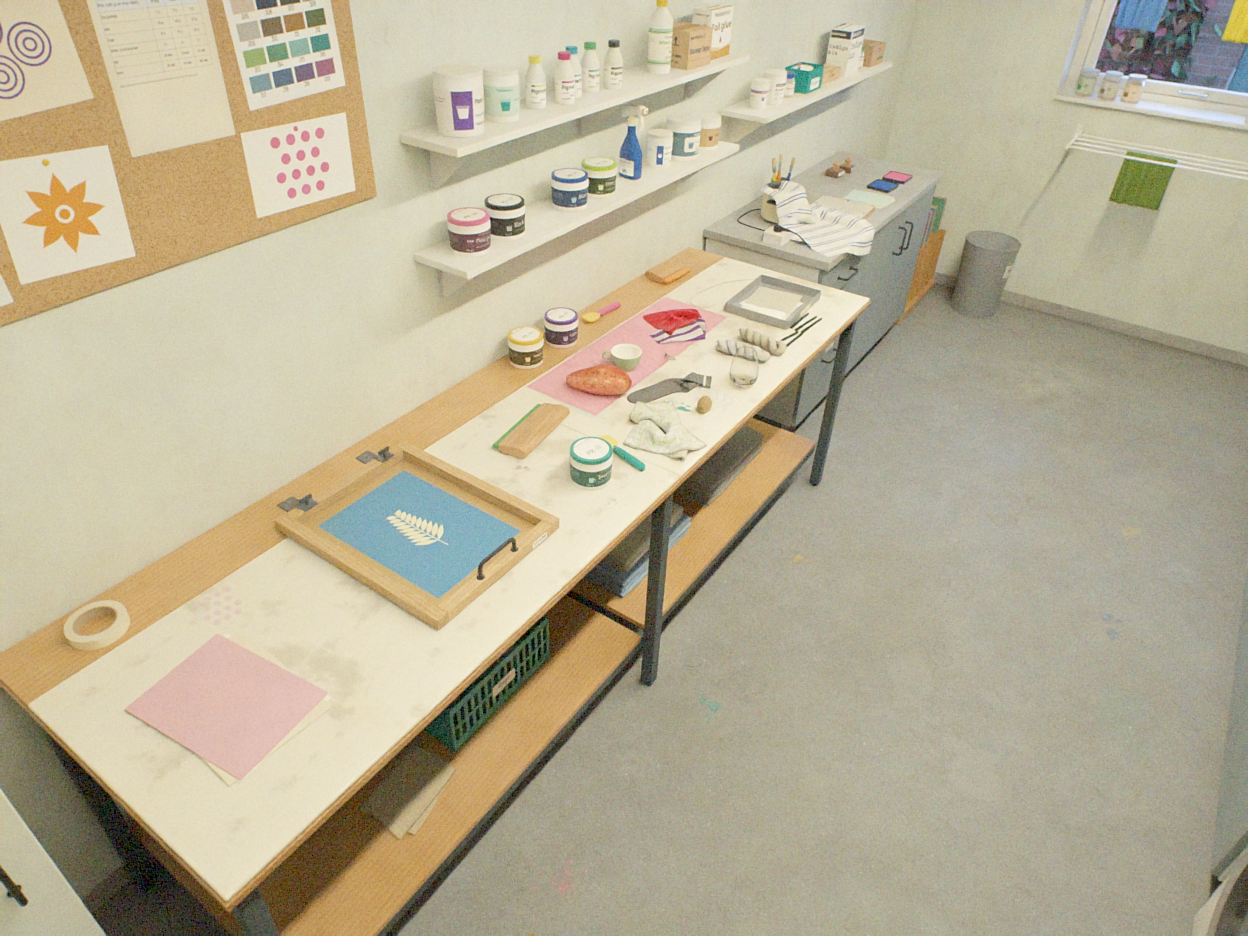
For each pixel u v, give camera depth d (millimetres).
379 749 1483
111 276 1541
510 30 2159
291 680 1591
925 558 3190
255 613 1733
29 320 1465
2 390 1470
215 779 1427
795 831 2288
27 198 1381
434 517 1985
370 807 2070
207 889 1292
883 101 4685
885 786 2406
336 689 1585
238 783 1423
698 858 2219
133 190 1518
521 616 1747
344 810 2067
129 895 2100
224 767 1439
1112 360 4495
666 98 2871
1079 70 4455
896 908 2128
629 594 2690
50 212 1417
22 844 1166
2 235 1372
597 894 2136
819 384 3743
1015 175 4694
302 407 2043
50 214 1418
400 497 2042
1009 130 4604
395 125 1966
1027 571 3147
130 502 1754
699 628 2873
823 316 2911
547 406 2348
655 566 2354
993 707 2640
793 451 3354
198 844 1335
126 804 1399
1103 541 3298
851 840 2271
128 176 1502
